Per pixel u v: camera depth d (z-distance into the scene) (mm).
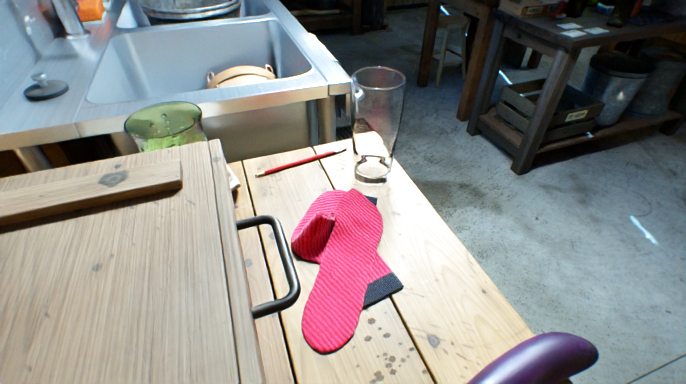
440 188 1823
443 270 453
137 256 266
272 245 484
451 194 1788
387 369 361
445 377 355
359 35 3646
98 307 234
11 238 280
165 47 964
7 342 216
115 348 214
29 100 634
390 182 586
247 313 231
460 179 1879
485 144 2130
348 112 747
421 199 554
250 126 744
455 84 2763
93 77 710
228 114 711
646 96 2010
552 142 1858
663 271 1435
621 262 1469
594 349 337
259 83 688
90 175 323
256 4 1325
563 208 1712
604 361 1165
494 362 333
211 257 266
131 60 950
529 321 1271
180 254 268
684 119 2141
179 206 307
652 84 1970
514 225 1627
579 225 1627
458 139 2171
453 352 374
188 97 643
